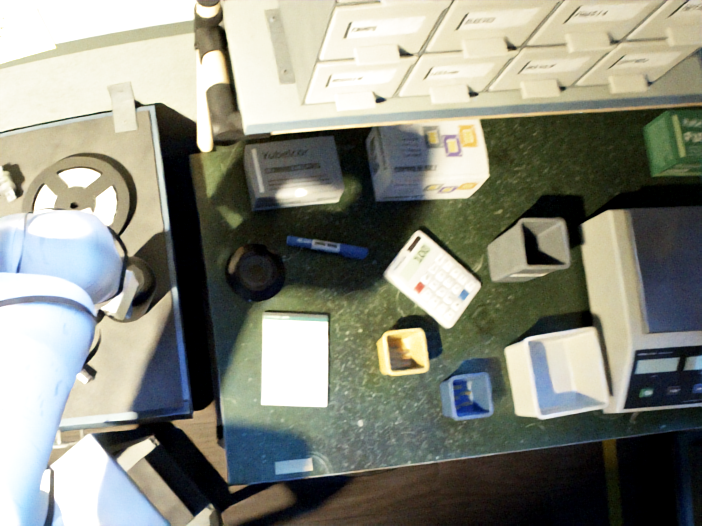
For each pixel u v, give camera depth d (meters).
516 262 0.665
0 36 0.573
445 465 1.533
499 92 0.462
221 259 0.804
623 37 0.377
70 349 0.338
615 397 0.669
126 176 0.735
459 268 0.737
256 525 1.607
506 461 1.504
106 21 0.571
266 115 0.494
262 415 0.784
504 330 0.737
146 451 1.514
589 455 1.464
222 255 0.804
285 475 0.774
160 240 0.723
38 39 0.587
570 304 0.722
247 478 0.782
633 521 1.430
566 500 1.468
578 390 0.704
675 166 0.674
